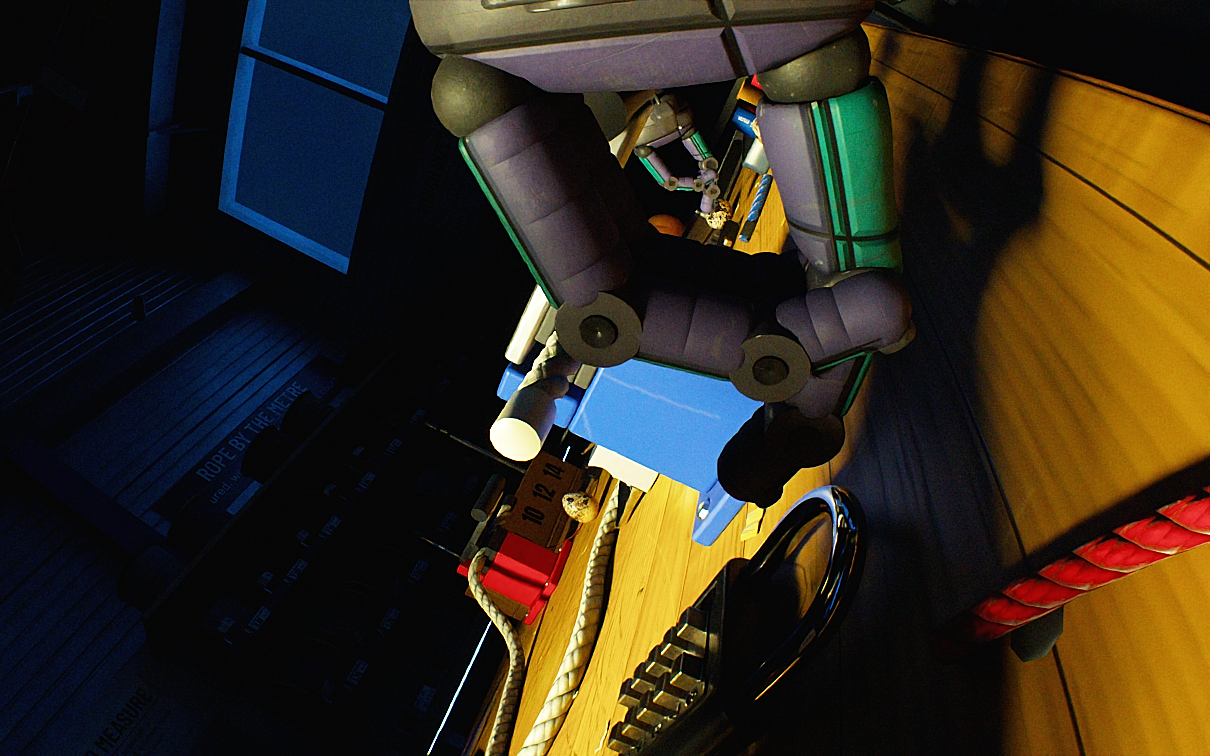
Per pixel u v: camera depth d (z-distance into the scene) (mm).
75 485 2415
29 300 3294
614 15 62
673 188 521
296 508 2516
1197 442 55
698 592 206
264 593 2093
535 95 80
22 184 2241
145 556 2043
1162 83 1141
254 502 2372
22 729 1660
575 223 79
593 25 63
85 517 2324
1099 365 78
